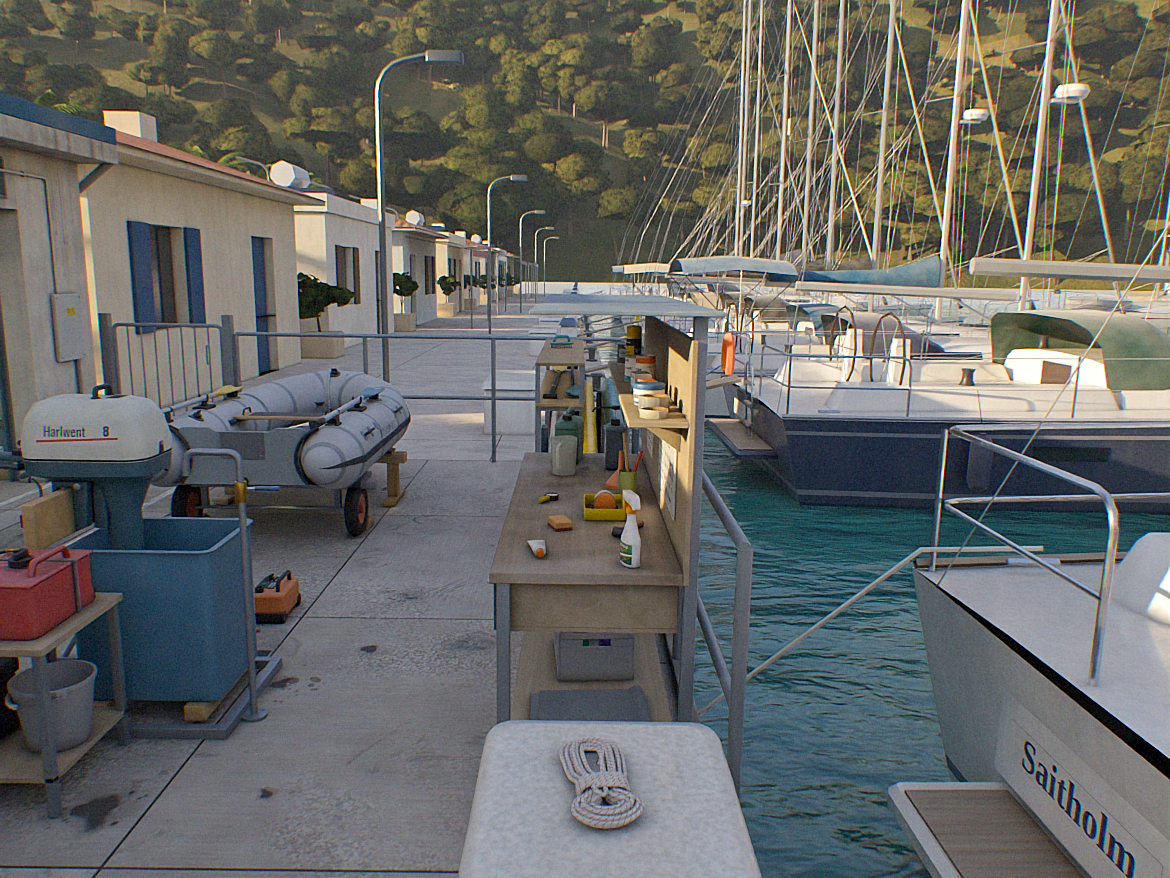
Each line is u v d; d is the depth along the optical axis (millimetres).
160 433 3427
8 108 6200
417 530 6026
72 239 7532
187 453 3278
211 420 5832
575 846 1766
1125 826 2458
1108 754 2496
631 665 3478
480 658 4044
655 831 1817
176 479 5390
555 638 3719
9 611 2743
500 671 2689
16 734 3060
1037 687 2856
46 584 2817
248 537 3673
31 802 2909
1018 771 3023
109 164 7619
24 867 2604
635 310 2471
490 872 1686
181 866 2609
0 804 2896
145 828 2783
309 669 3907
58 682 3100
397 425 6426
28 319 6946
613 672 3479
